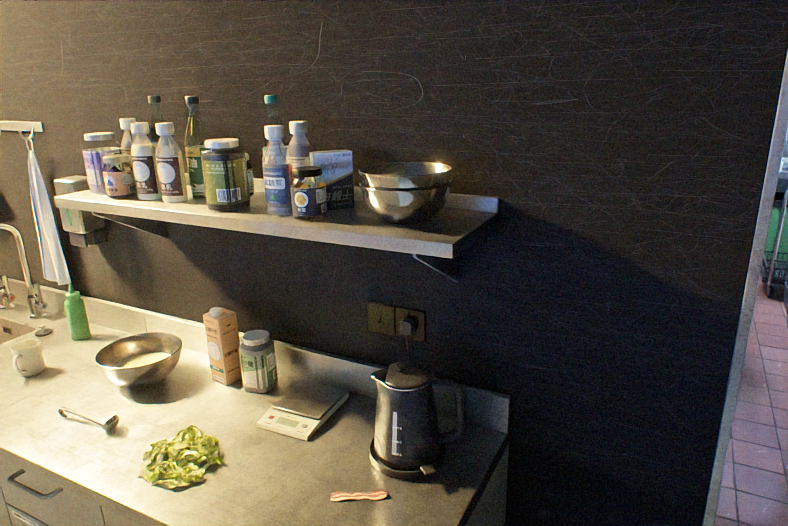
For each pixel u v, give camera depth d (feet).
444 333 4.759
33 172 6.570
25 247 7.324
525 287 4.308
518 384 4.573
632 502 4.407
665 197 3.683
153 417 4.997
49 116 6.342
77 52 5.838
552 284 4.202
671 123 3.546
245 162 4.484
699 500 4.156
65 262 6.823
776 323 13.446
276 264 5.408
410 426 4.088
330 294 5.207
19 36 6.187
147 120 5.653
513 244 4.254
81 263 6.859
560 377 4.386
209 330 5.377
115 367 5.629
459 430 4.262
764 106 3.302
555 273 4.168
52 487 4.774
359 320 5.138
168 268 6.147
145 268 6.327
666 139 3.585
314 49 4.559
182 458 4.350
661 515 4.327
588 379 4.285
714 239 3.621
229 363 5.449
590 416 4.364
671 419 4.080
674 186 3.640
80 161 6.317
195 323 6.112
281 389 5.401
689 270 3.742
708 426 3.974
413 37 4.153
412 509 3.868
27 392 5.449
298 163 4.539
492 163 4.150
